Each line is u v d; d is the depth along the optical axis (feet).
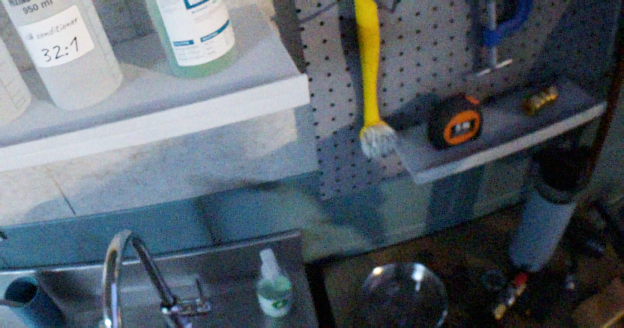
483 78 1.457
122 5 1.676
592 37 1.233
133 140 1.168
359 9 1.367
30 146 1.242
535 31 1.303
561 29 1.264
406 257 1.998
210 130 1.905
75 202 2.288
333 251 2.214
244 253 2.232
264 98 1.039
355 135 1.704
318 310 2.553
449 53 1.440
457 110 1.347
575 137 1.562
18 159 1.277
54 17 1.222
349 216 2.054
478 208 1.905
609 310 0.924
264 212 2.118
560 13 1.236
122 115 1.244
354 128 1.687
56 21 1.228
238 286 2.317
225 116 1.082
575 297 1.182
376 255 2.114
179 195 2.141
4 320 2.726
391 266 1.907
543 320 1.223
